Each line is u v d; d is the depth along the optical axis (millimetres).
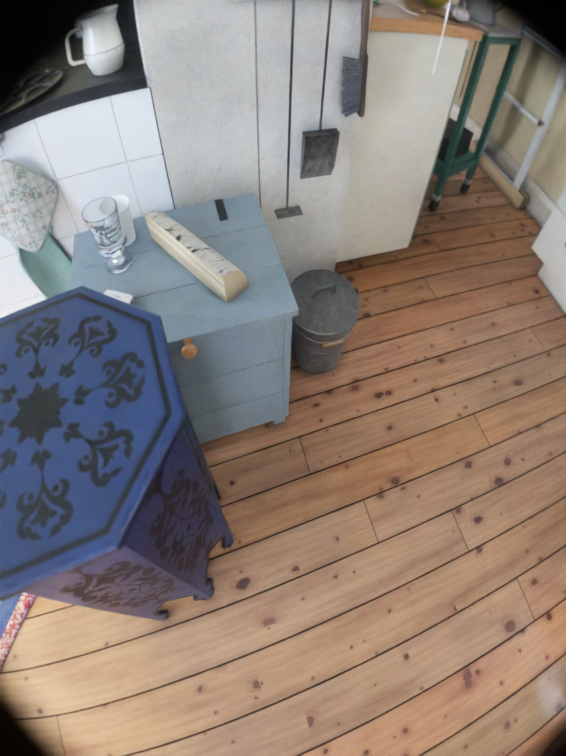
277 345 922
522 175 1928
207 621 974
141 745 819
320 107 963
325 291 1197
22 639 897
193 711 870
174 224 838
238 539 1083
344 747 853
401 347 1460
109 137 828
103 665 897
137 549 473
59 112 734
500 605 1032
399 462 1230
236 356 897
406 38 918
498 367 1447
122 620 955
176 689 890
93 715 837
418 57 970
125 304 548
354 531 1115
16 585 357
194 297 819
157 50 725
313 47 834
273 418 1215
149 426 457
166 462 489
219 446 1216
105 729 825
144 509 463
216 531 853
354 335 1474
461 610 1025
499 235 1869
